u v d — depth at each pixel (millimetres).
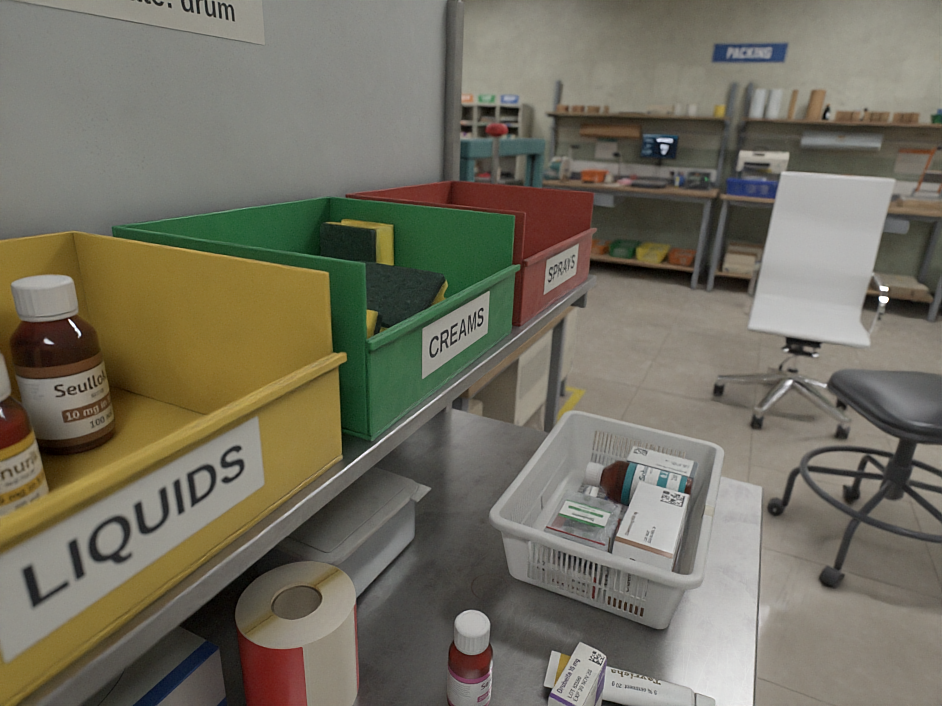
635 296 5248
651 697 537
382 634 617
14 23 393
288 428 337
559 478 870
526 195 894
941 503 2418
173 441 262
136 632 259
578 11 5930
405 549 741
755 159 5364
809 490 2469
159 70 490
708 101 5683
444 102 911
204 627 617
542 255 676
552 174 6060
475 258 634
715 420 3038
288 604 537
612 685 549
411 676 572
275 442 329
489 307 574
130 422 421
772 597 1888
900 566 2049
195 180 540
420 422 467
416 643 608
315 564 560
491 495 856
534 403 2701
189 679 475
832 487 2497
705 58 5587
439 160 930
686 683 577
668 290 5493
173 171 519
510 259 618
